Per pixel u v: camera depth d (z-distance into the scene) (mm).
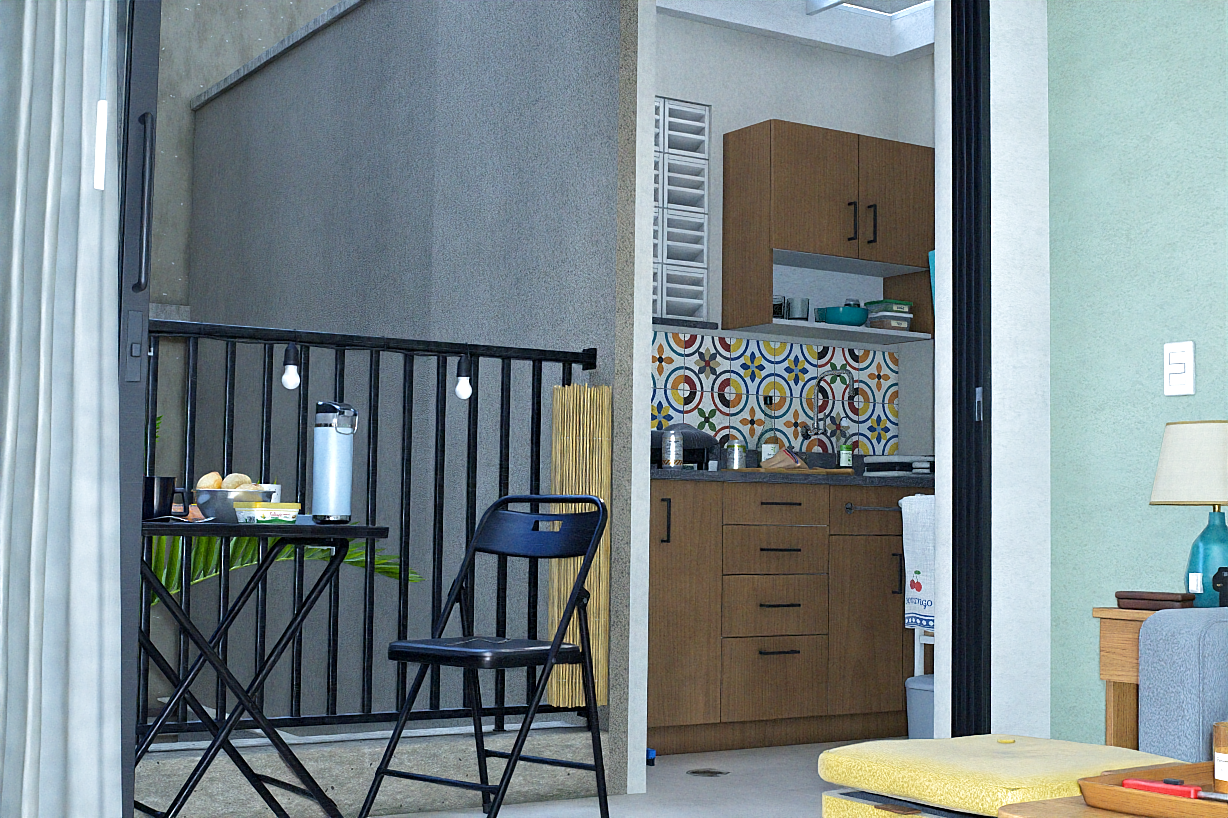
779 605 5328
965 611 3973
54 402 2758
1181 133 3777
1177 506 3737
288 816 3748
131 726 2834
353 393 6210
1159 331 3805
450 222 5386
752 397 6013
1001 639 3950
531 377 4877
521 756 4029
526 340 4914
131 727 2834
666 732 5200
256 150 7260
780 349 6093
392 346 4252
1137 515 3833
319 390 6497
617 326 4500
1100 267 3965
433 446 5409
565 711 4485
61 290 2767
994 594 3945
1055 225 4094
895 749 2269
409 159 5891
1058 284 4076
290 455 6727
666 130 5895
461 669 5164
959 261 4059
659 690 5110
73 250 2762
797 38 6166
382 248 6051
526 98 4990
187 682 3601
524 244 4954
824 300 6213
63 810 2708
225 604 3994
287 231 6884
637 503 4506
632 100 4565
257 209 7209
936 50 4199
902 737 5699
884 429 6347
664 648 5128
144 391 2877
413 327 5791
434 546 4314
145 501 3219
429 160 5750
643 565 4506
